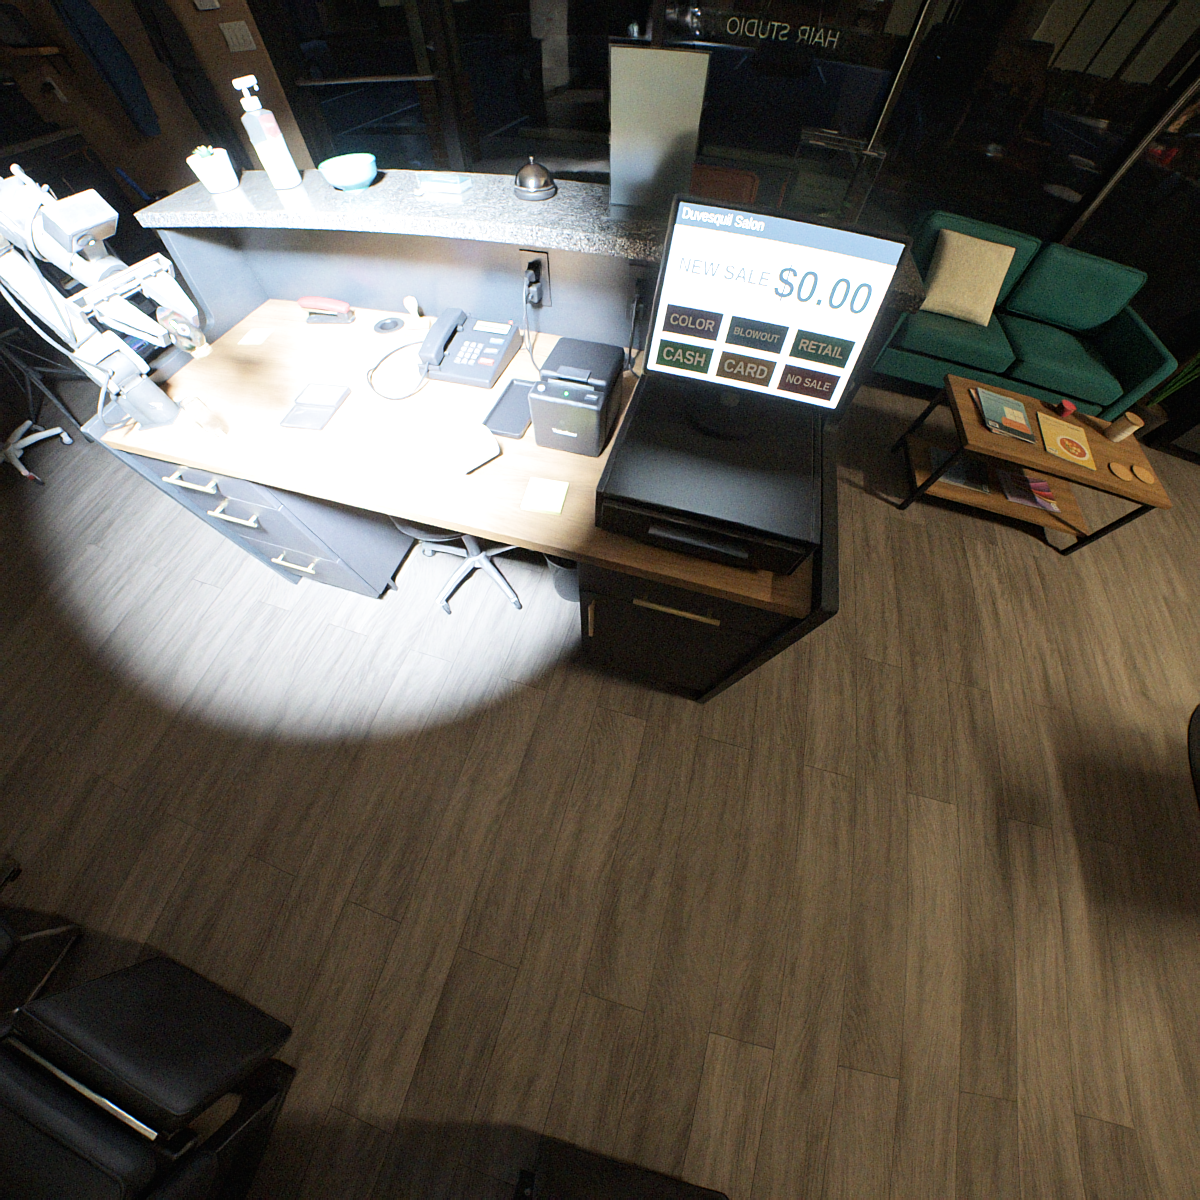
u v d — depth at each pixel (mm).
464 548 1426
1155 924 974
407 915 1015
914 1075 851
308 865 1061
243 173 839
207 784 1147
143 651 1342
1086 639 1421
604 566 678
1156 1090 801
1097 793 1157
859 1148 787
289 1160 761
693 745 1236
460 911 1024
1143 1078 813
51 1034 591
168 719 1234
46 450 1851
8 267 505
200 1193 526
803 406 562
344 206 688
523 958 978
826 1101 834
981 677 1346
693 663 1026
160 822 1091
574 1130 814
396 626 1408
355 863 1068
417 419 814
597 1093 849
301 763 1187
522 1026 910
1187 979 906
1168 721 1265
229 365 915
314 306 956
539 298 866
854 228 433
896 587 1516
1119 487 1251
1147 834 1092
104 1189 475
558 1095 846
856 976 957
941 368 1800
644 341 919
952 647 1400
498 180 748
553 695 1303
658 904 1040
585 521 693
